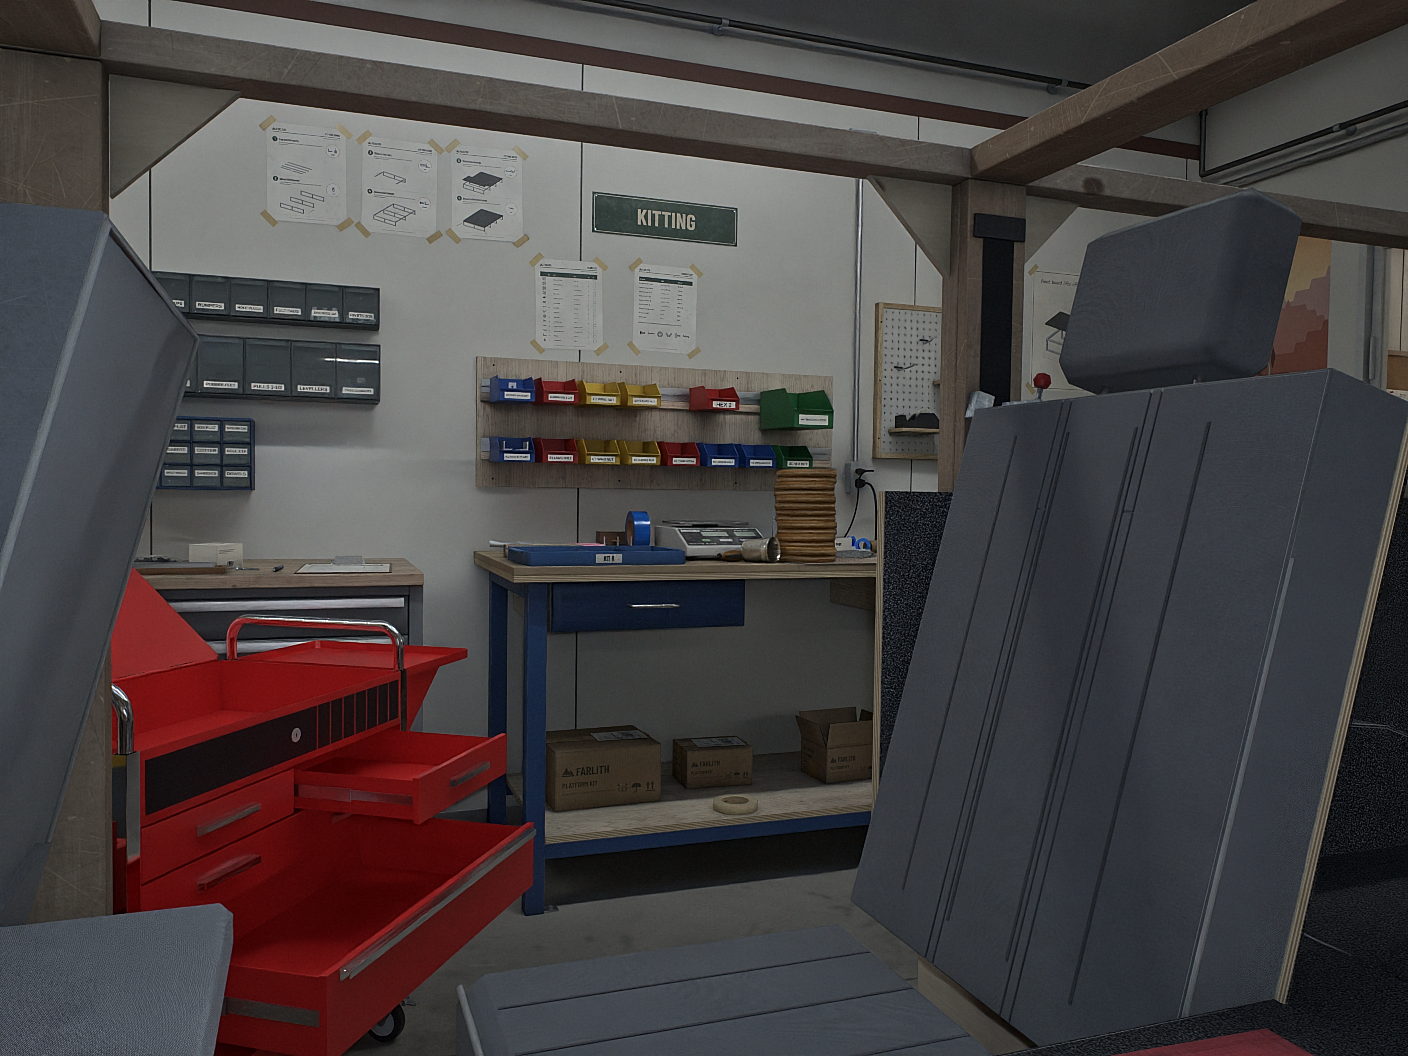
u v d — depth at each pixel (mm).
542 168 3318
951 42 3814
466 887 1691
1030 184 1379
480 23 3241
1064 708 1028
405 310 3191
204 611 2478
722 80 3512
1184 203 1466
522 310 3312
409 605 2659
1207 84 1033
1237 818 833
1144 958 866
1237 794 832
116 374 705
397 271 3179
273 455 3078
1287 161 3852
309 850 1780
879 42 3714
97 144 1012
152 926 537
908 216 1362
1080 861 957
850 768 3294
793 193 3616
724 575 2822
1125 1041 775
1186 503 954
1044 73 3956
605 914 2735
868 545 3394
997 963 1020
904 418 3673
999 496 1215
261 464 3068
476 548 3291
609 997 1061
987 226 1350
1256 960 846
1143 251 1103
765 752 3657
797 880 2994
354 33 3112
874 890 1236
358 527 3167
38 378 553
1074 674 1027
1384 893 1179
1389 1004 919
